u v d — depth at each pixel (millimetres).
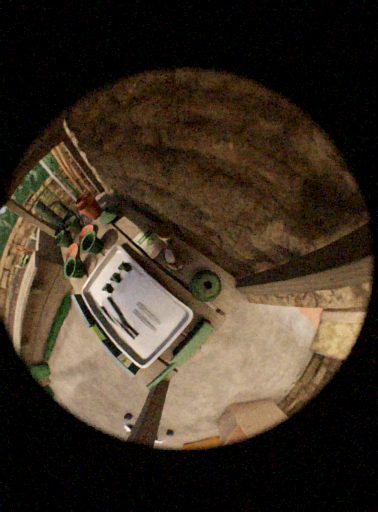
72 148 201
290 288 120
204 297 241
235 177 137
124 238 401
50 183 393
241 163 99
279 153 61
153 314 302
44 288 351
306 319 426
